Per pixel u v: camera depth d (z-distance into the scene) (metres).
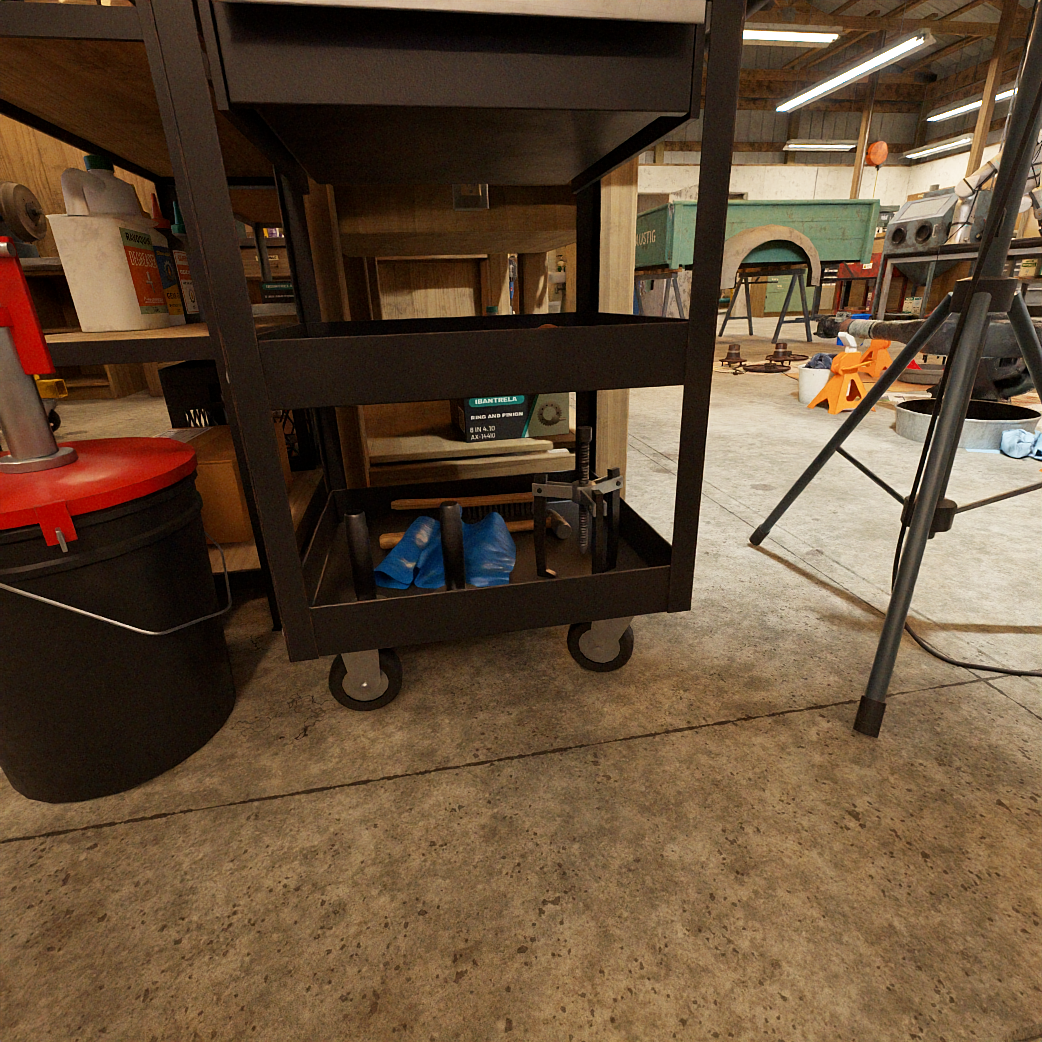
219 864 0.589
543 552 0.848
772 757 0.699
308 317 0.967
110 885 0.571
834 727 0.743
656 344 0.631
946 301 0.812
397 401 0.602
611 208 1.144
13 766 0.647
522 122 0.590
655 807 0.637
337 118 0.557
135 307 1.029
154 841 0.616
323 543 0.936
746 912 0.527
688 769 0.686
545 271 1.921
